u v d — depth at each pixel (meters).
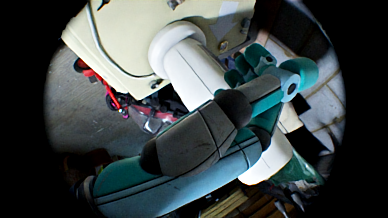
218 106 0.074
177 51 0.306
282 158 0.197
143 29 0.299
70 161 1.915
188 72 0.280
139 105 1.126
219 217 3.025
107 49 0.287
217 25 0.410
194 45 0.302
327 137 0.764
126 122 2.050
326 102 0.672
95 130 1.767
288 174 0.806
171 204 0.070
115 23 0.254
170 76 0.319
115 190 0.067
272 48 0.838
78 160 2.086
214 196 4.924
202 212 4.069
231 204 3.137
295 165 0.733
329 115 0.687
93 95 1.320
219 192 5.271
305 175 0.666
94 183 0.081
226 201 3.808
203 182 0.073
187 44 0.305
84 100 1.296
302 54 0.671
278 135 0.213
